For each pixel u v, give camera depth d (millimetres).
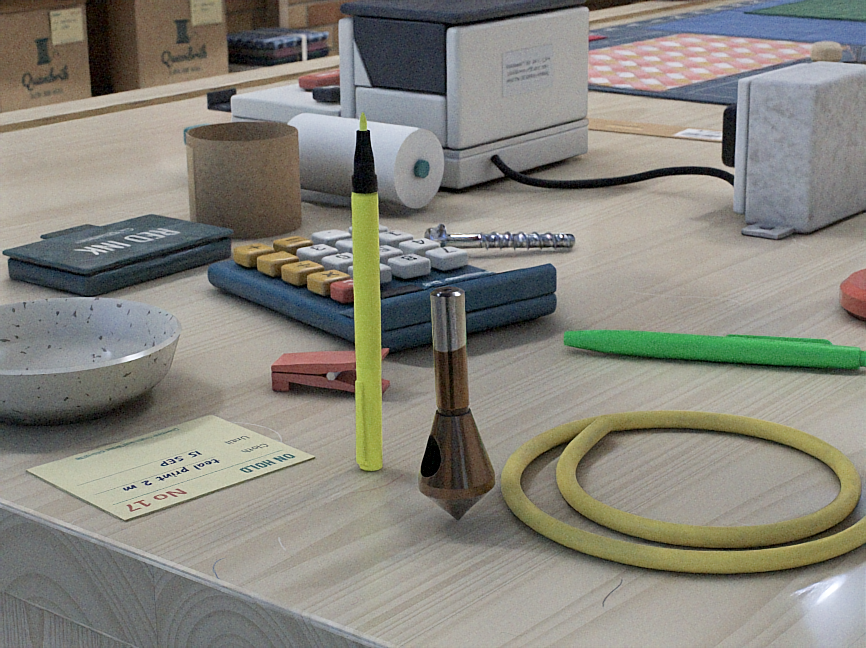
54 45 3627
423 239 924
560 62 1210
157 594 595
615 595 560
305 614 550
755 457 677
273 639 561
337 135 1099
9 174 1229
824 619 542
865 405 734
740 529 592
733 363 792
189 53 3929
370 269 643
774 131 1022
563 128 1228
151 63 3859
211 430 711
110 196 1154
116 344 789
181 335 845
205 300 905
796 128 1012
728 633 533
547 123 1210
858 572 575
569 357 804
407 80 1150
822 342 789
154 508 632
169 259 952
